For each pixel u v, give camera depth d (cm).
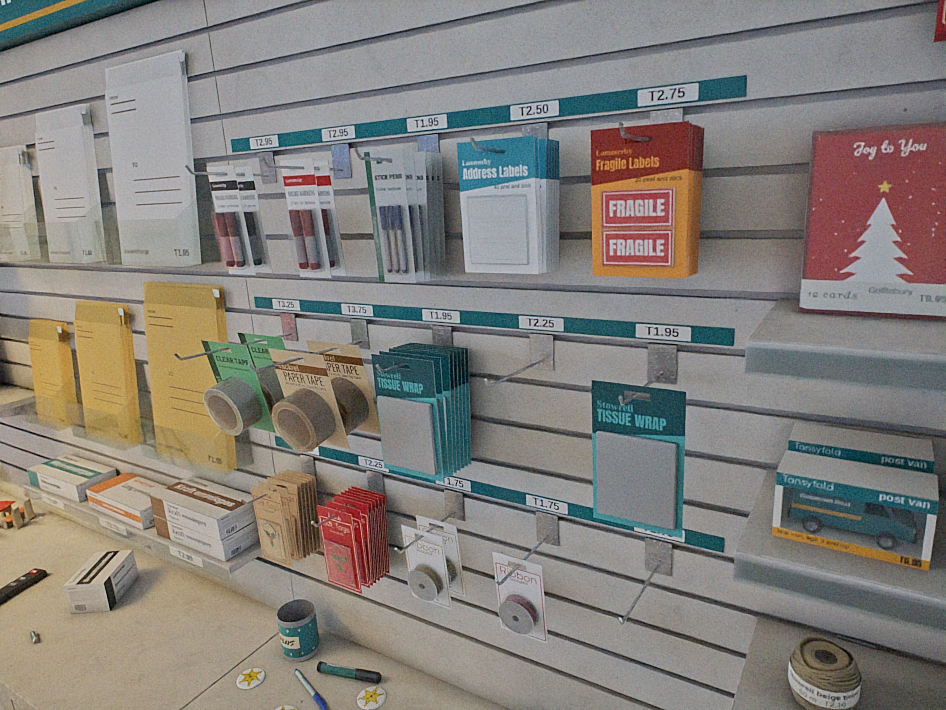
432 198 97.3
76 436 189.3
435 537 107.2
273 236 126.1
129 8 130.6
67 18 136.2
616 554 101.8
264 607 157.7
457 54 94.6
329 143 111.4
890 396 76.3
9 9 146.6
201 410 143.3
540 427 104.6
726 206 80.5
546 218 84.2
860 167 64.7
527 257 83.4
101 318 160.4
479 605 120.4
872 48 69.0
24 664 143.2
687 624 98.3
